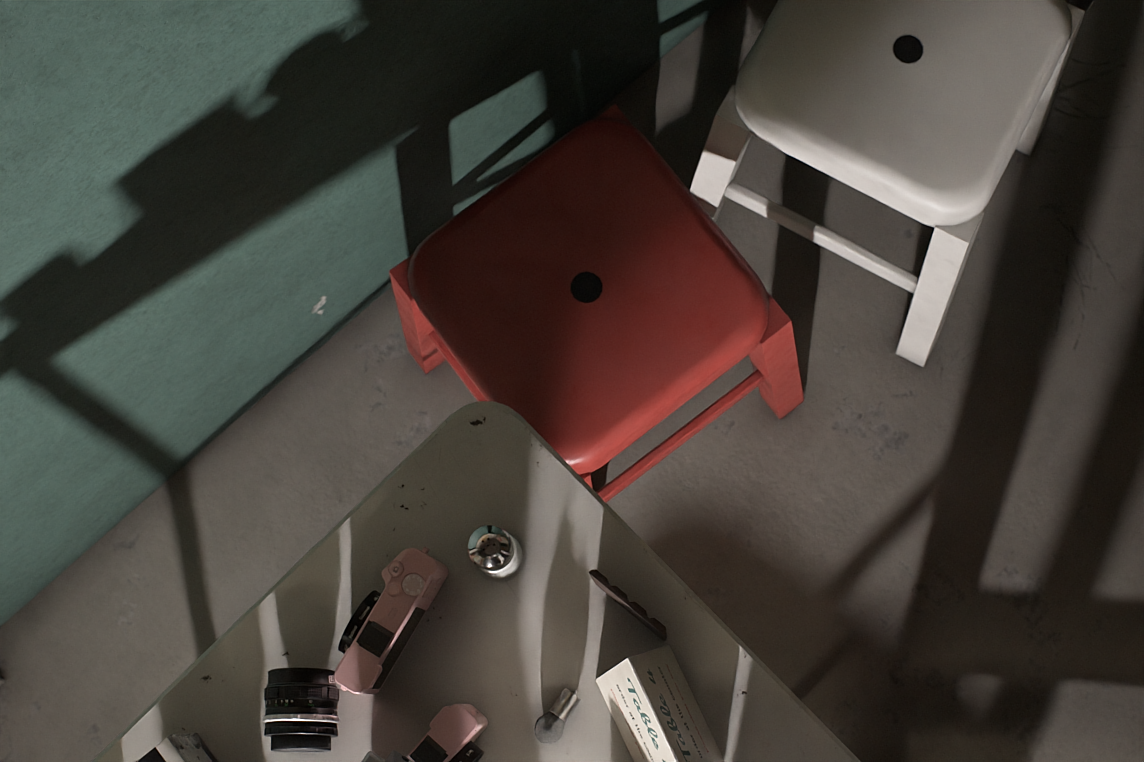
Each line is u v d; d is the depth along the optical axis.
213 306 1.727
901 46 1.657
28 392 1.558
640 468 1.827
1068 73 2.112
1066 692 1.957
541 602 1.294
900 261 2.073
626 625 1.287
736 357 1.618
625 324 1.613
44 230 1.334
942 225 1.654
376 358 2.081
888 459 2.024
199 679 1.294
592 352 1.609
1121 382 2.028
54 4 1.095
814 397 2.044
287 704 1.230
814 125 1.640
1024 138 2.038
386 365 2.078
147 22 1.200
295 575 1.307
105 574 2.043
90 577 2.043
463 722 1.207
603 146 1.647
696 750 1.200
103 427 1.768
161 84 1.287
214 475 2.061
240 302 1.773
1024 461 2.015
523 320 1.618
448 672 1.286
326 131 1.585
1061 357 2.038
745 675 1.275
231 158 1.483
